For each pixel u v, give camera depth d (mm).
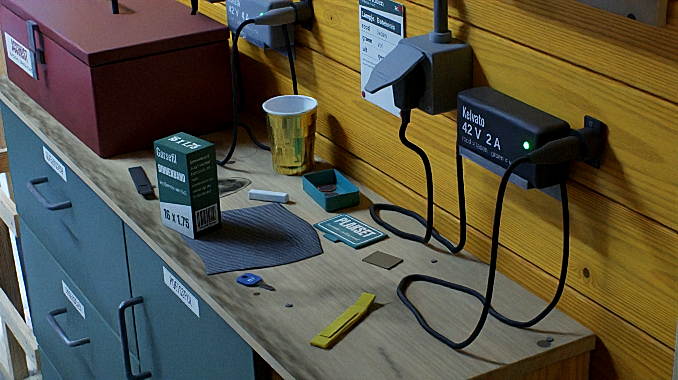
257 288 1408
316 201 1616
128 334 1788
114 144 1791
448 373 1229
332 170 1667
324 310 1355
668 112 1122
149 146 1822
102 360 1957
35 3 1985
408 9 1473
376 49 1556
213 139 1847
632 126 1170
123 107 1779
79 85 1795
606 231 1241
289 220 1571
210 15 2014
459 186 1411
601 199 1238
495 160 1299
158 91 1799
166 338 1629
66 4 1973
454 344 1264
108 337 1891
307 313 1350
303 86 1772
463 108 1330
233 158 1774
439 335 1286
